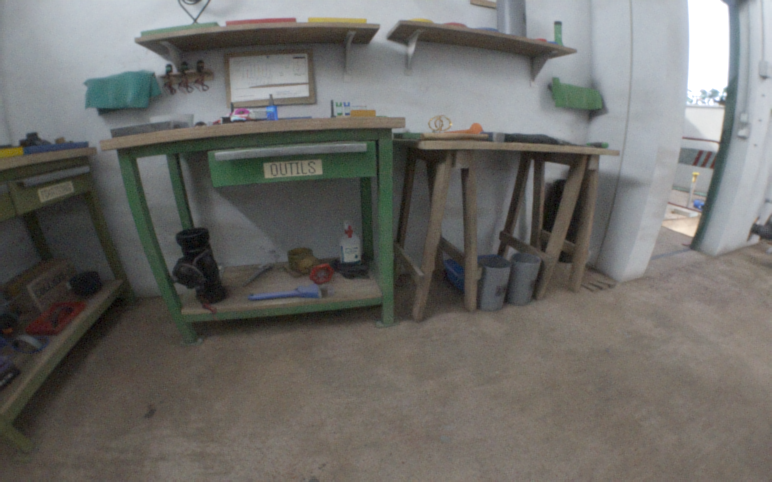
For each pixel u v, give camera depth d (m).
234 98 1.054
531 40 1.028
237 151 0.740
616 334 1.014
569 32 1.223
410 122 1.272
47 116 0.863
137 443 0.565
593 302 1.249
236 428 0.671
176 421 0.662
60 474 0.408
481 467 0.570
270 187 1.254
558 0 1.136
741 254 1.665
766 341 0.795
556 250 1.197
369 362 0.957
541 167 1.389
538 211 1.503
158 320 1.128
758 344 0.793
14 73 0.730
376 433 0.684
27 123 0.841
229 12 0.908
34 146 0.648
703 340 0.892
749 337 0.844
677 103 1.033
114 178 1.061
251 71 1.027
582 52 1.283
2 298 0.781
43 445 0.467
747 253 1.676
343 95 1.162
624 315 1.128
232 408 0.737
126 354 0.900
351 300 1.074
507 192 1.529
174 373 0.846
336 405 0.777
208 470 0.533
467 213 1.051
